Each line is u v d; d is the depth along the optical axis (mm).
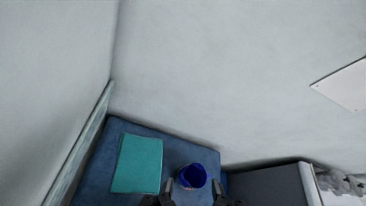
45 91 185
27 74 146
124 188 582
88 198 530
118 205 557
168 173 686
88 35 241
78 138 406
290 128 620
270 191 900
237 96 511
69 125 312
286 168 864
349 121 531
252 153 892
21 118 162
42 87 177
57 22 159
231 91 496
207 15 321
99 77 392
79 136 409
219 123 671
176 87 520
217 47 377
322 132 610
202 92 521
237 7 301
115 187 570
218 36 354
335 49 339
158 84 521
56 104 225
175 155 737
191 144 806
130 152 650
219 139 804
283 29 321
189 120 688
